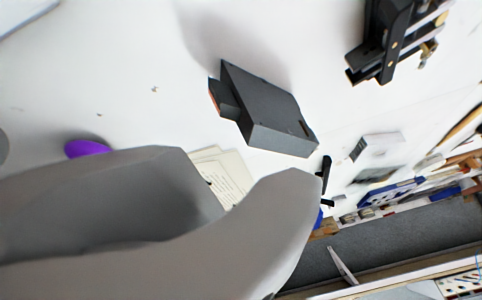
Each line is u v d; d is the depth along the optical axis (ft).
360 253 3.585
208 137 0.638
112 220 0.175
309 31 0.413
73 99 0.420
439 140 1.180
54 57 0.345
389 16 0.365
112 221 0.175
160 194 0.215
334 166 1.140
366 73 0.468
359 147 0.949
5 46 0.316
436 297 2.385
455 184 2.933
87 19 0.311
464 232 3.414
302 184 0.193
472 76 0.692
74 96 0.415
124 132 0.534
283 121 0.467
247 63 0.443
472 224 3.411
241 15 0.358
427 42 0.449
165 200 0.225
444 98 0.776
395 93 0.671
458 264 2.259
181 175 0.238
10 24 0.283
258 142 0.457
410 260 3.394
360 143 0.927
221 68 0.433
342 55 0.485
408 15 0.359
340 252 3.628
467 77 0.690
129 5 0.309
